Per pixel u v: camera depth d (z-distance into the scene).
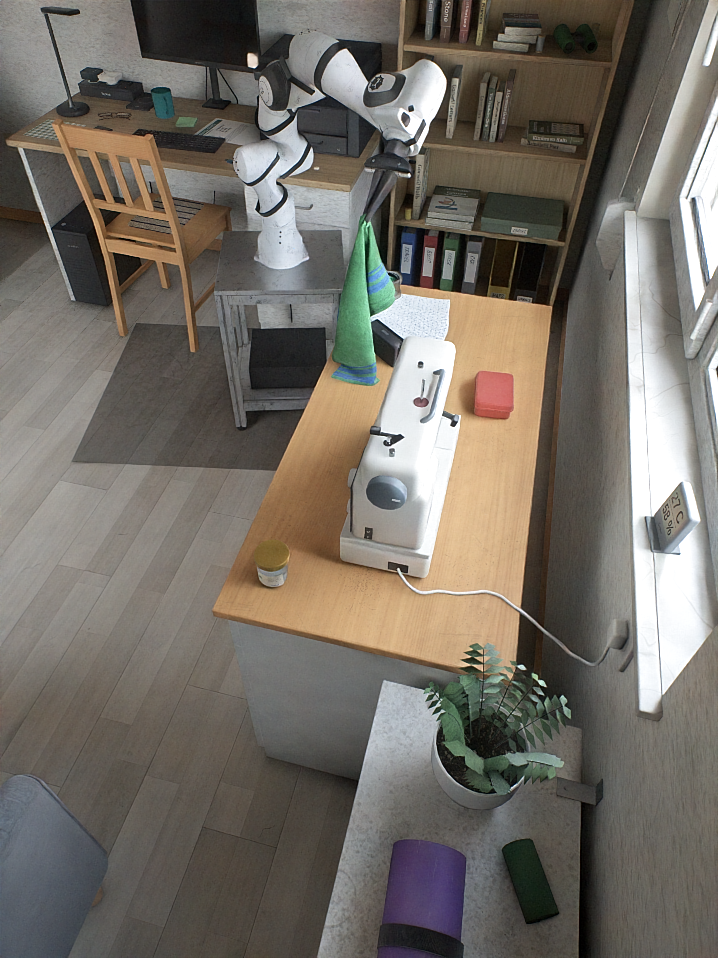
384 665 1.289
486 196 3.032
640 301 1.549
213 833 1.684
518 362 1.782
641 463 1.198
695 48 1.547
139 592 2.153
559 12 2.503
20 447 2.586
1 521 2.341
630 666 1.072
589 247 2.781
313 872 1.629
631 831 0.928
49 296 3.285
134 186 3.469
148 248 2.748
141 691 1.930
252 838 1.677
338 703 1.462
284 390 2.605
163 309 3.227
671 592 1.015
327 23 2.738
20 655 2.002
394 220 2.943
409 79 1.471
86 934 1.544
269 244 2.263
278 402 2.573
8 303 3.238
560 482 2.260
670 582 1.028
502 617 1.258
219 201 3.409
